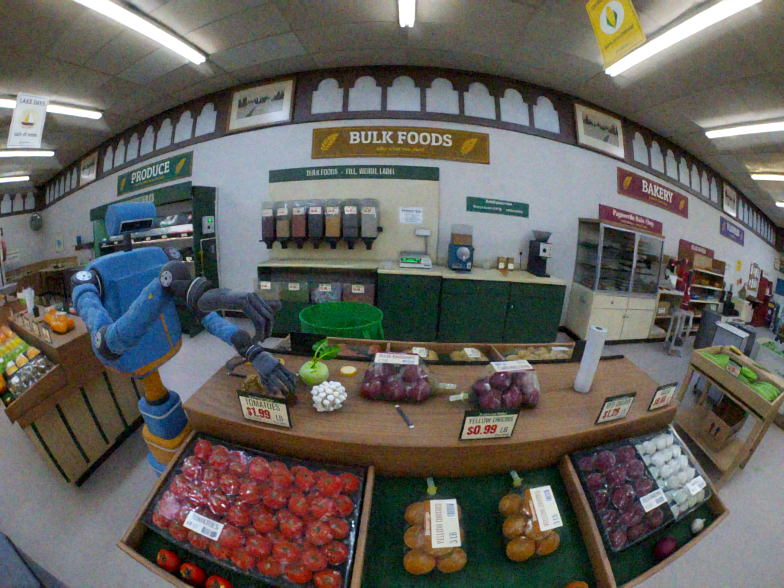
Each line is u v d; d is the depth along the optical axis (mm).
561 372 984
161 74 2147
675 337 2602
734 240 2819
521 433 680
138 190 3748
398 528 558
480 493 645
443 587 382
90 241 4116
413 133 3315
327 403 758
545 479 646
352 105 3268
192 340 3252
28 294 1057
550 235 3175
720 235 2918
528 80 2844
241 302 469
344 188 3535
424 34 2207
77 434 879
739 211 2584
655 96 1772
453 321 3266
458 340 3321
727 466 564
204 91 3094
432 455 695
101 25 715
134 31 1088
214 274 3848
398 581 408
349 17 1904
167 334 920
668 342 2804
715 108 1067
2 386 445
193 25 1451
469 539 507
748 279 2934
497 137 3233
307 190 3571
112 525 669
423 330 3320
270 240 3433
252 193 3675
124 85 1960
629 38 597
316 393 785
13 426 715
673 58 923
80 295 504
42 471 629
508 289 3121
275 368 783
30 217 3483
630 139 2880
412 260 3421
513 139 3214
